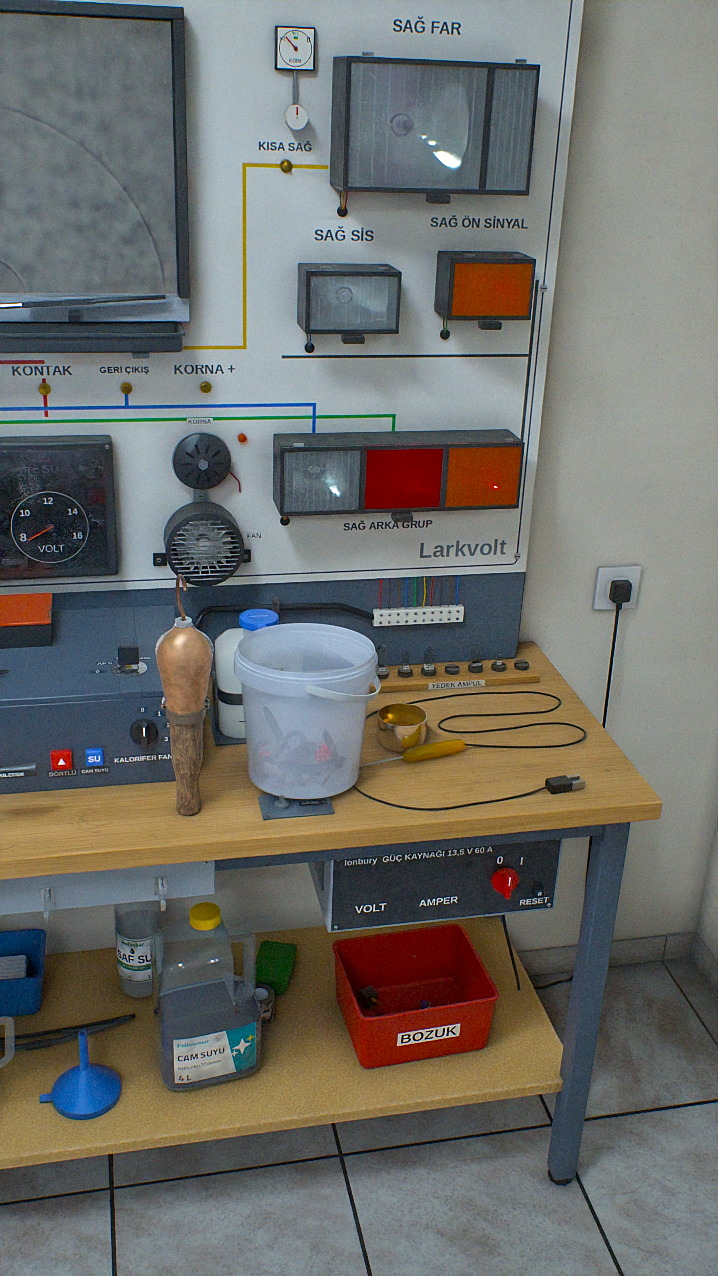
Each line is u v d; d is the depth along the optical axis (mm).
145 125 1677
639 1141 2195
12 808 1672
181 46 1605
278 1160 2126
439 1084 2007
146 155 1693
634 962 2637
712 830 2535
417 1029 2015
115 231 1726
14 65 1613
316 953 2296
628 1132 2213
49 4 1553
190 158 1710
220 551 1953
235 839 1626
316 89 1707
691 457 2159
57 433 1831
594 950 1887
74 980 2203
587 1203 2071
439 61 1625
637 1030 2455
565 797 1752
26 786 1705
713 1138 2208
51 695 1661
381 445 1862
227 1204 2039
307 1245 1973
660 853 2531
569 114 1793
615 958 2620
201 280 1782
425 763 1825
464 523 2036
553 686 2077
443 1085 2005
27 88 1627
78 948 2323
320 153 1743
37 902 1623
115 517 1867
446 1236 1999
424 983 2225
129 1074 2001
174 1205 2034
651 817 1760
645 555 2223
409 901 1807
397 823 1674
